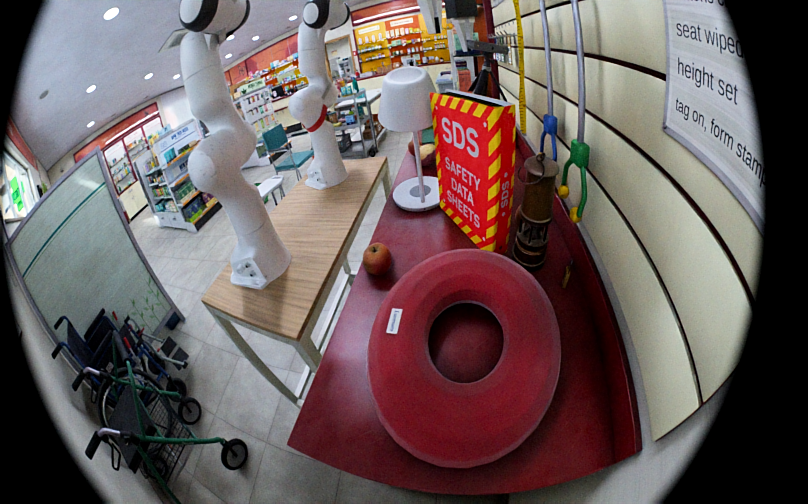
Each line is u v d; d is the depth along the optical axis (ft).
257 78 27.196
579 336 1.018
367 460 0.827
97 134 11.332
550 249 1.636
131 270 3.755
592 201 1.151
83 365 1.081
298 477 2.316
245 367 4.095
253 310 1.810
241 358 4.283
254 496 1.890
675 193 0.406
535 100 2.153
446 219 2.267
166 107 20.311
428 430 0.762
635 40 0.496
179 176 9.469
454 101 1.634
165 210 10.397
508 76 3.217
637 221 0.676
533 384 0.773
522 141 2.944
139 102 15.754
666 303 0.404
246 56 25.964
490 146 1.398
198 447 2.384
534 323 1.007
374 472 0.771
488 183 1.529
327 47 34.498
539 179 1.209
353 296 1.750
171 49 10.478
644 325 0.521
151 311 4.177
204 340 4.677
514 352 0.953
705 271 0.210
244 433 2.872
